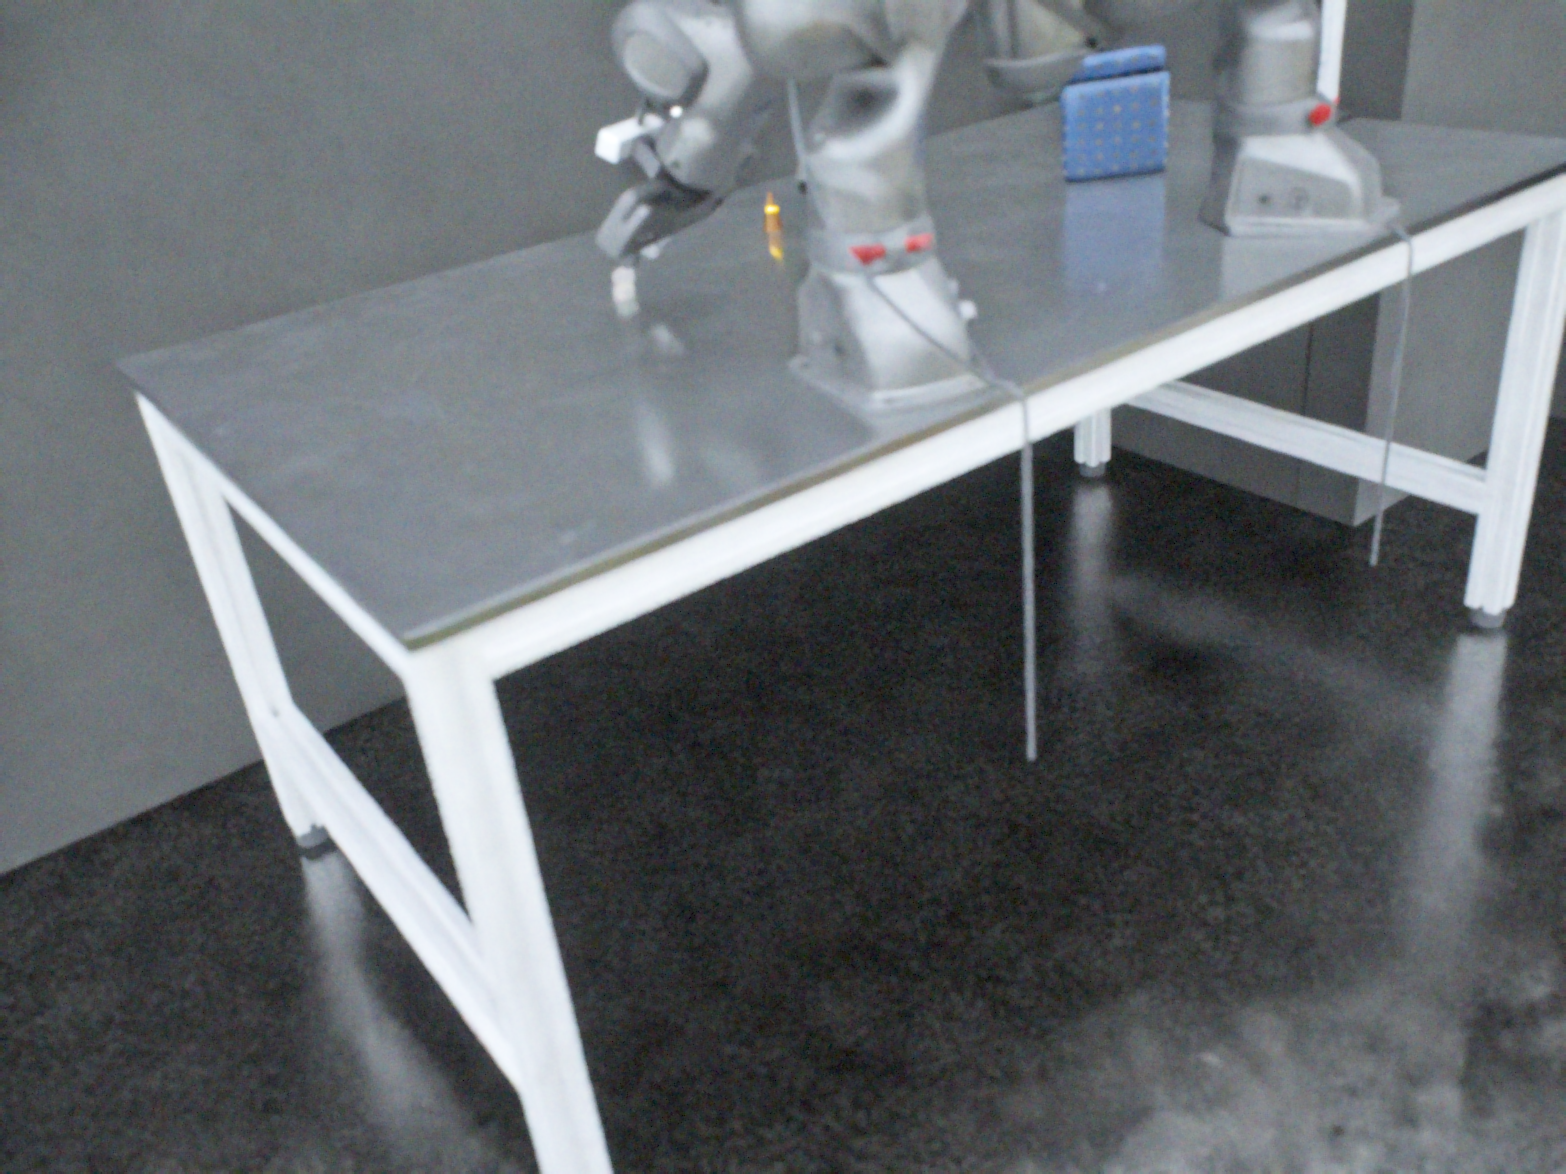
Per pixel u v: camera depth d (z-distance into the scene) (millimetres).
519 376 1444
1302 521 2472
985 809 1867
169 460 1650
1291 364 2403
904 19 1201
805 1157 1416
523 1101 1516
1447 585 2237
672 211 1534
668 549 1104
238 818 2024
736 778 1984
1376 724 1941
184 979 1740
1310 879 1688
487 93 2001
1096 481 2696
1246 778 1867
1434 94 2118
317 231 1921
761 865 1814
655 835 1891
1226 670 2093
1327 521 2462
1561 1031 1457
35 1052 1657
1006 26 1409
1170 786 1869
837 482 1201
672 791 1973
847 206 1264
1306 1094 1420
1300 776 1859
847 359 1297
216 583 1735
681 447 1236
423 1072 1567
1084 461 2718
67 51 1670
